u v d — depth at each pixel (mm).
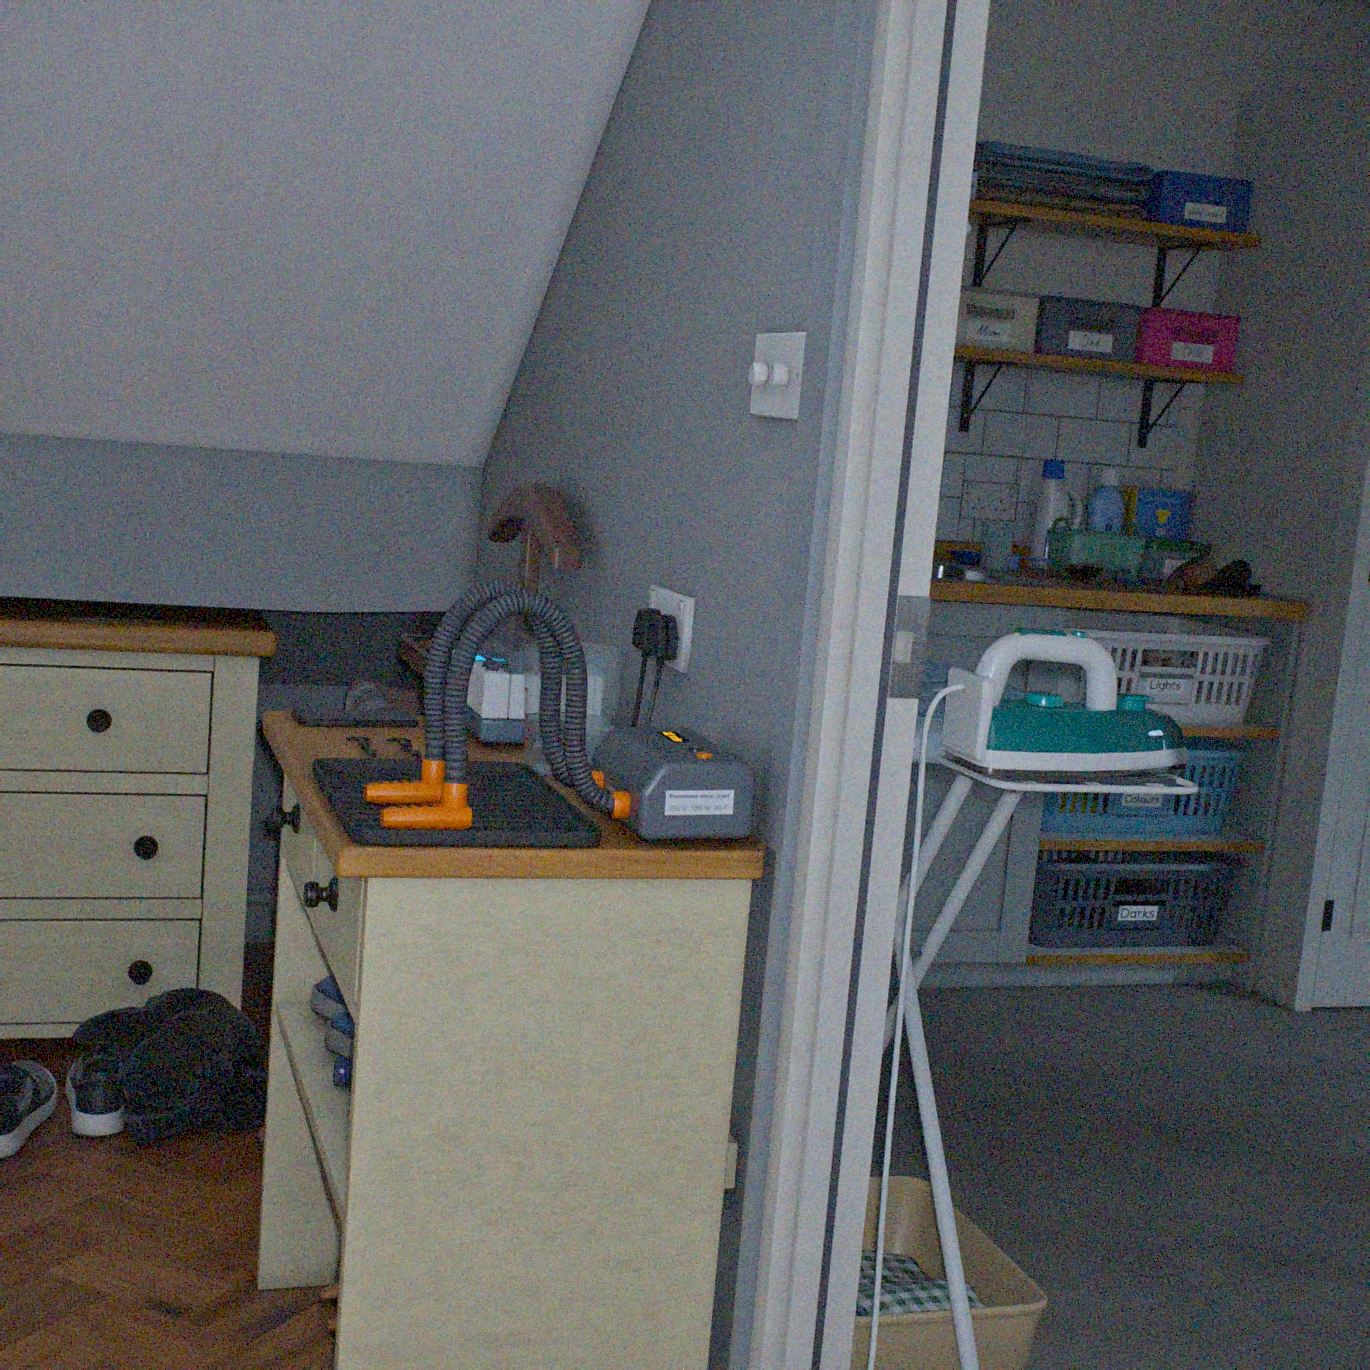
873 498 1785
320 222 2739
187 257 2770
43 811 3193
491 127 2614
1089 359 4364
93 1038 3067
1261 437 4424
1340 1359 2607
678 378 2282
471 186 2711
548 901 1848
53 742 3180
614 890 1867
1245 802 4397
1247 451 4475
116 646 3164
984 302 4271
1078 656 2029
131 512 3162
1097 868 4220
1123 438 4708
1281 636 4290
